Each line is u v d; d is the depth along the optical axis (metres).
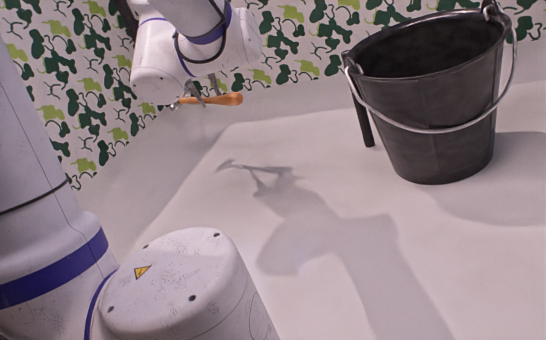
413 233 0.909
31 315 0.534
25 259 0.525
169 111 1.885
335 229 0.988
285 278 0.914
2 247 0.524
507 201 0.905
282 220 1.069
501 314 0.717
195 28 0.802
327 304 0.830
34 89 1.423
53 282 0.537
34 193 0.534
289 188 1.168
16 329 0.536
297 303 0.853
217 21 0.815
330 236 0.974
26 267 0.523
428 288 0.793
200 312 0.485
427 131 0.902
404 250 0.880
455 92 0.863
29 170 0.532
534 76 1.248
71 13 1.564
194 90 1.221
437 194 0.981
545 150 0.993
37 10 1.457
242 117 1.617
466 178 0.995
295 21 1.595
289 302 0.861
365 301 0.810
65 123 1.506
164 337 0.482
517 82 1.249
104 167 1.621
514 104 1.169
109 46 1.695
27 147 0.532
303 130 1.400
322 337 0.777
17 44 1.390
